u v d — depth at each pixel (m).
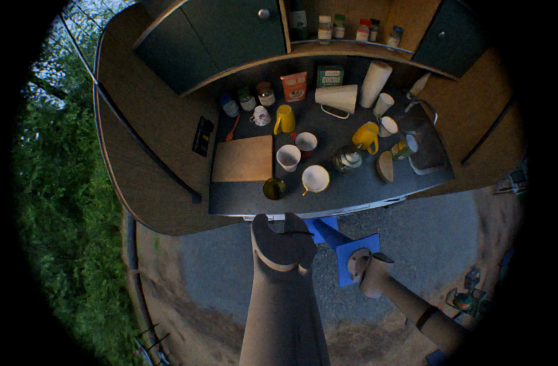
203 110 0.524
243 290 1.065
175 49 0.189
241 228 1.321
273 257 0.097
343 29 0.202
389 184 0.344
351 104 0.382
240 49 0.242
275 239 0.122
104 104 0.109
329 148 0.452
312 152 0.409
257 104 0.622
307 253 0.099
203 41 0.196
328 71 0.391
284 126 0.478
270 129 0.547
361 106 0.468
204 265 1.268
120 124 0.163
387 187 0.344
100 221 1.407
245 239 1.270
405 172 0.331
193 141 0.457
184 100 0.394
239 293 1.058
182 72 0.270
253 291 0.078
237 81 0.523
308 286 0.075
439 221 0.612
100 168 1.787
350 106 0.393
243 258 1.203
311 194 0.420
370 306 0.620
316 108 0.523
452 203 0.560
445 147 0.255
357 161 0.317
